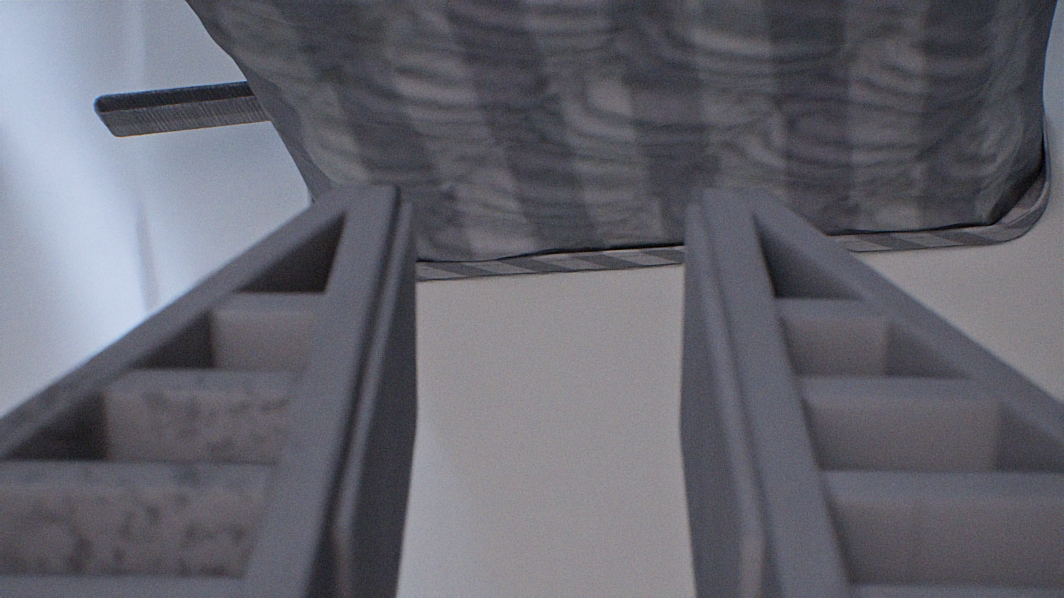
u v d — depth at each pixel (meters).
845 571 0.112
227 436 0.134
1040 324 0.543
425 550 0.537
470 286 0.552
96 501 0.121
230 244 0.558
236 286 0.150
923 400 0.133
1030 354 0.541
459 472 0.541
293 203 0.560
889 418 0.133
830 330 0.146
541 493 0.539
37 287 0.558
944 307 0.545
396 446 0.152
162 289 0.556
